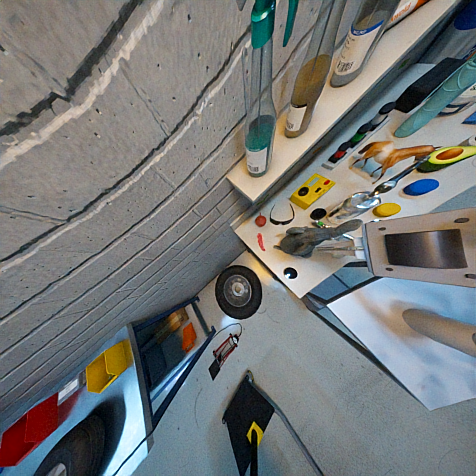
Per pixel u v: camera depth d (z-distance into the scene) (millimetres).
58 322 503
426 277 210
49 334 525
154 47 219
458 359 527
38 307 413
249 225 820
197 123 298
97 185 272
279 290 1460
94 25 190
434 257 194
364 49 358
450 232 190
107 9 190
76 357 798
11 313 386
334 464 1151
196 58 248
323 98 411
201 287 1620
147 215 371
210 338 1392
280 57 338
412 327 551
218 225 673
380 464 1110
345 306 608
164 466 1420
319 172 783
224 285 1478
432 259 194
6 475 832
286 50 338
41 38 181
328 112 396
